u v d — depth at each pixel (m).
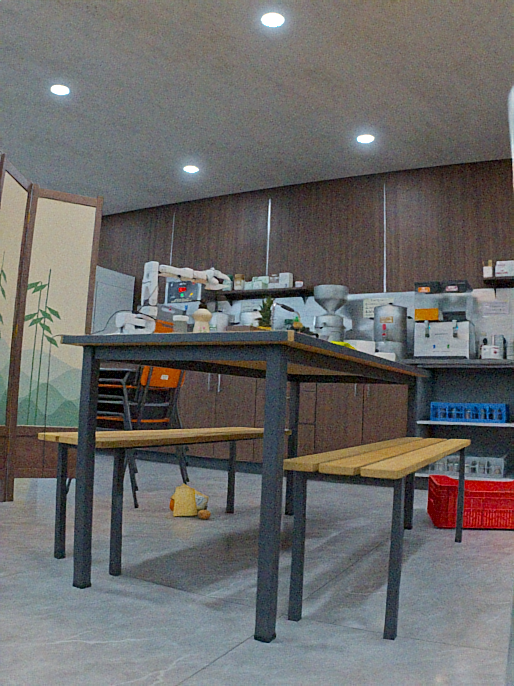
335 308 4.494
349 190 4.907
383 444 2.056
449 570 1.884
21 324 2.826
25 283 2.851
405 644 1.264
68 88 3.529
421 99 3.517
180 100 3.708
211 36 2.969
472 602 1.547
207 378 4.632
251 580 1.757
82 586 1.562
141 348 1.566
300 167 4.783
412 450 1.854
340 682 1.073
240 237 5.384
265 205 5.297
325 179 5.022
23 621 1.281
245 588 1.675
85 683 1.010
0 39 2.948
